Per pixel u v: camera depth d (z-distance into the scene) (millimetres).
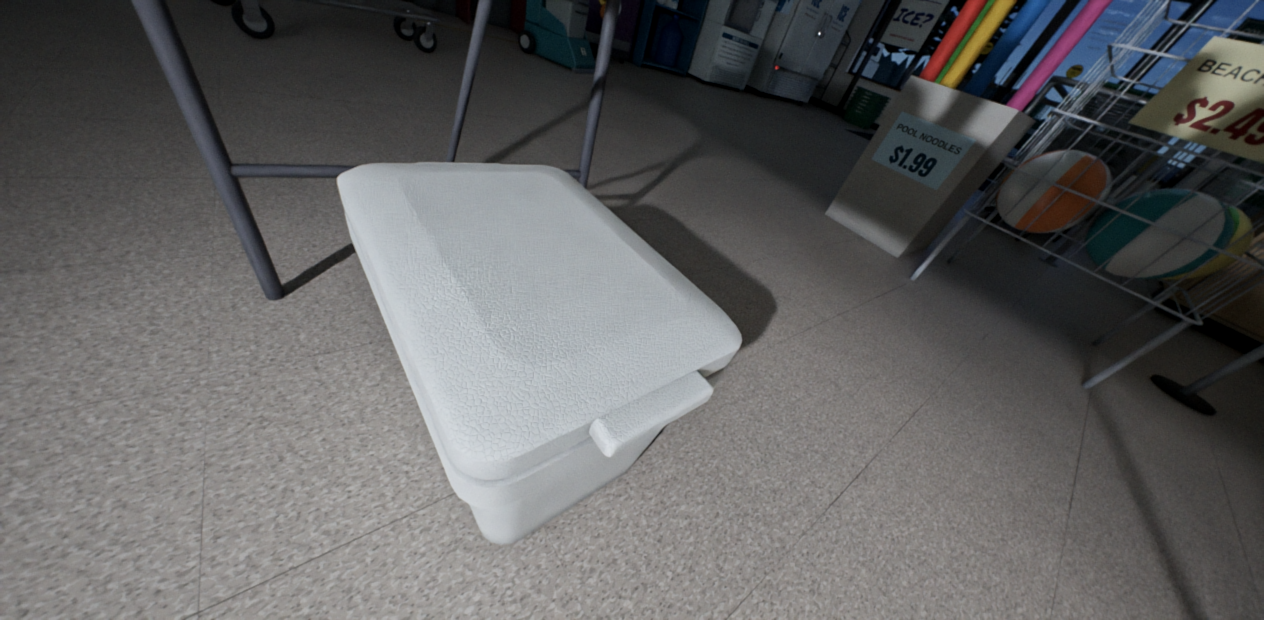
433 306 302
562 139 1652
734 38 4485
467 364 269
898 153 1597
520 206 454
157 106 976
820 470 678
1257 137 901
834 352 977
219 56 1318
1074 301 1937
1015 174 1276
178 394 487
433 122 1399
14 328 493
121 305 555
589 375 292
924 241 1782
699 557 512
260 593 374
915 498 689
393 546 431
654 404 306
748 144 2663
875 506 652
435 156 1195
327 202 870
